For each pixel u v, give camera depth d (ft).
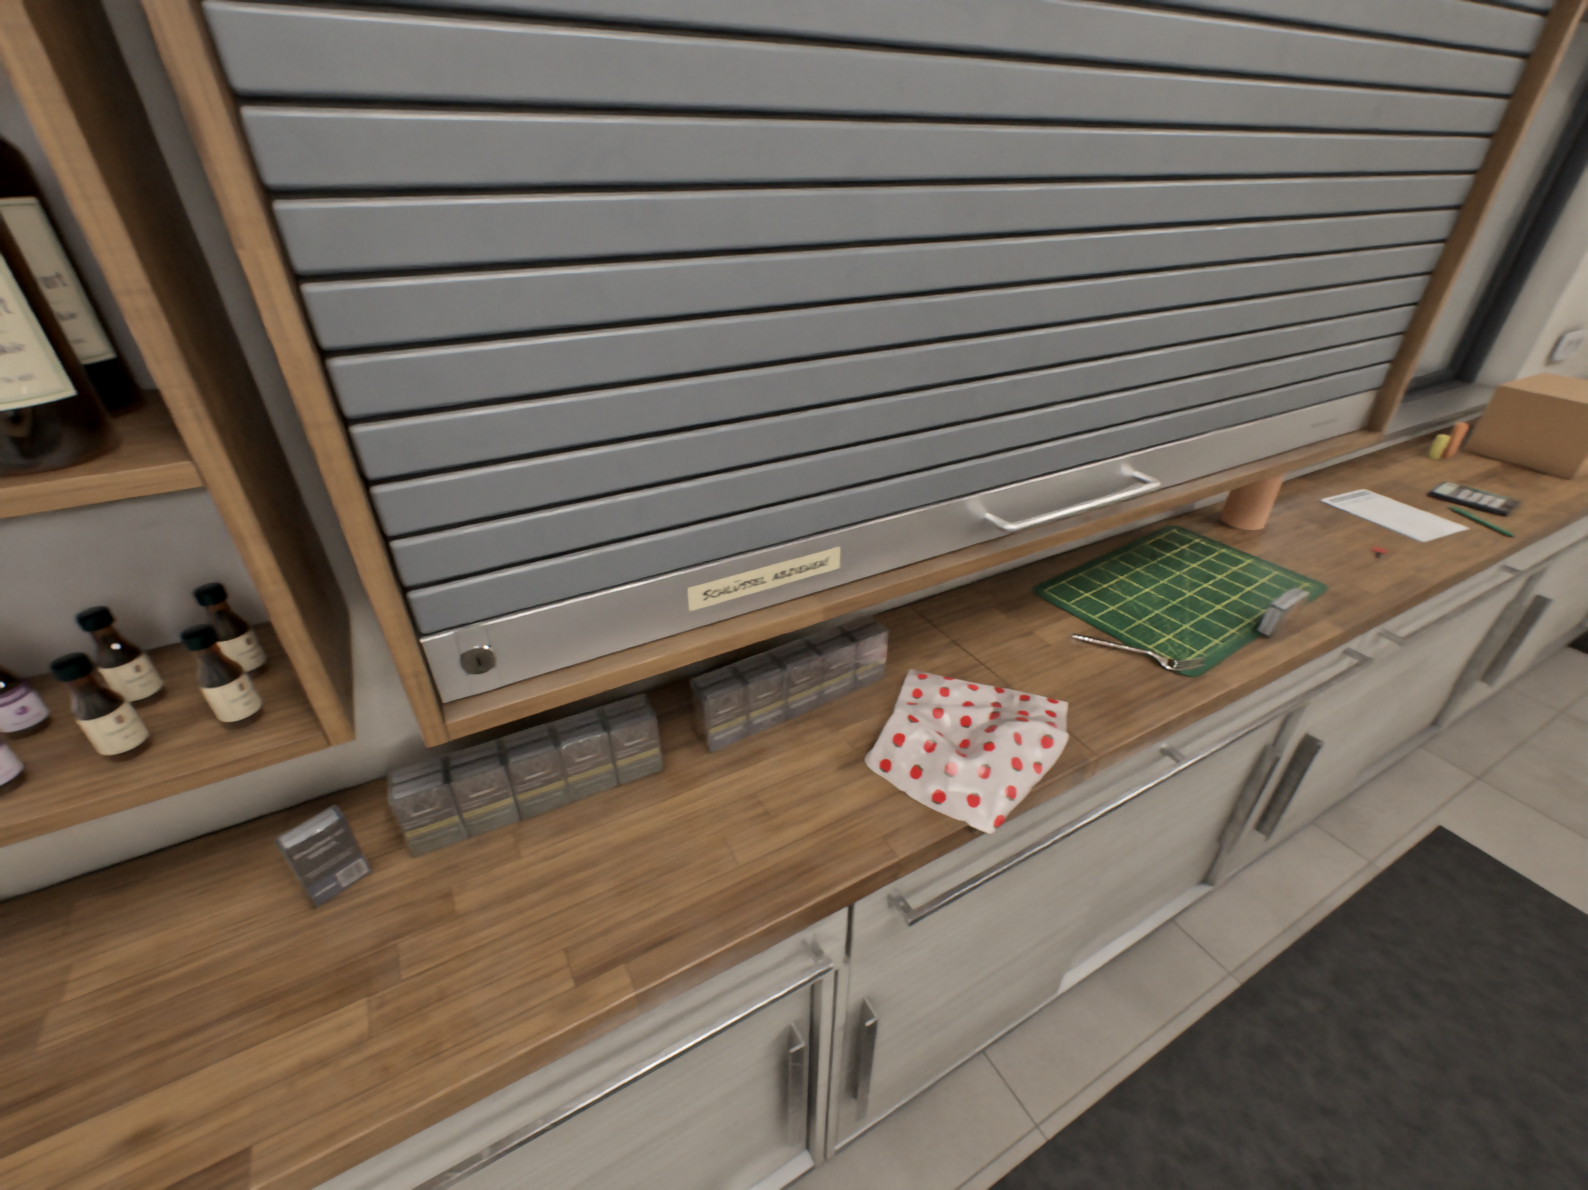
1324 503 5.056
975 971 3.774
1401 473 5.536
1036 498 2.807
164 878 2.420
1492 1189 4.138
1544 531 4.802
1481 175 3.298
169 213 1.609
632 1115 2.829
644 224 1.630
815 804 2.711
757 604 2.345
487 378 1.620
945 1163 4.238
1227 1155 4.270
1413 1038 4.840
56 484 1.375
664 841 2.562
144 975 2.138
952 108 1.867
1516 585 5.982
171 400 1.401
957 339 2.260
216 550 2.142
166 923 2.281
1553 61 3.019
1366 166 2.853
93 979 2.127
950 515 2.606
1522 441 5.624
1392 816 6.471
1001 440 2.556
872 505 2.395
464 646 1.900
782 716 3.074
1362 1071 4.664
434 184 1.409
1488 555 4.422
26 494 1.361
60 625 2.039
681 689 3.280
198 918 2.296
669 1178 3.274
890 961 3.184
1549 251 6.441
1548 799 6.653
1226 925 5.551
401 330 1.494
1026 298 2.300
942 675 3.379
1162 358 2.788
